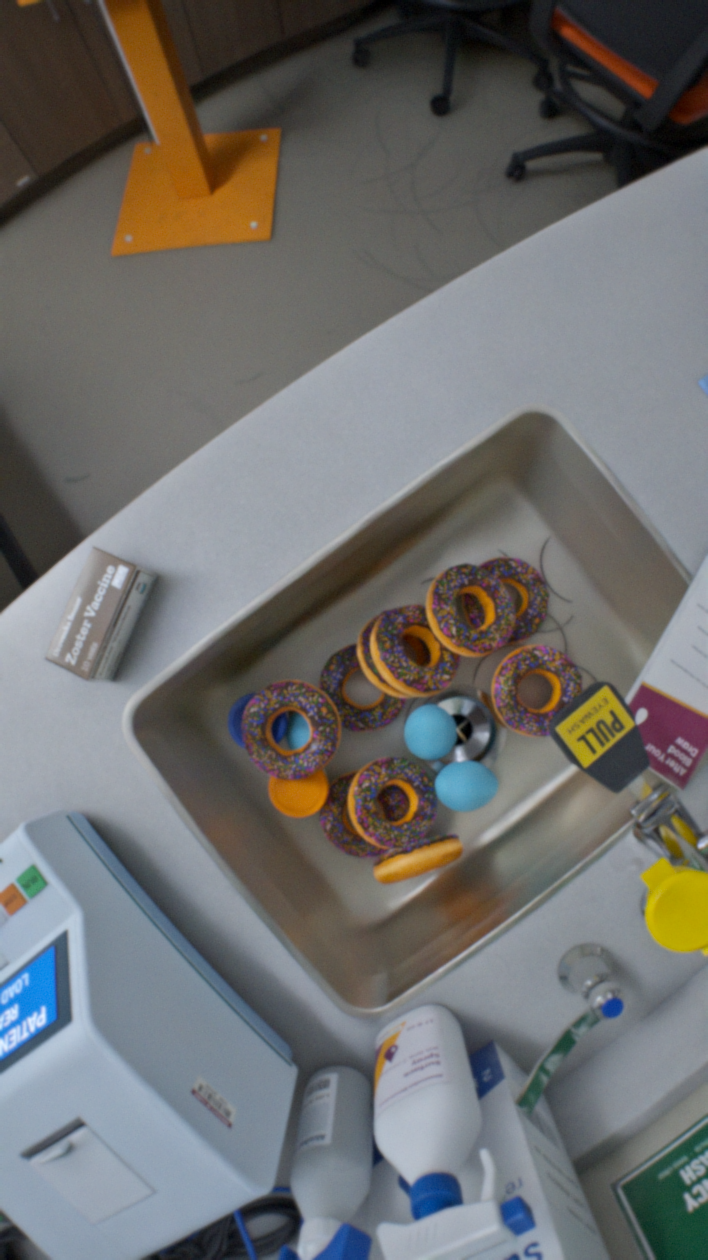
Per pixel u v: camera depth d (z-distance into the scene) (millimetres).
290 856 659
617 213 564
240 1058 401
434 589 631
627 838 503
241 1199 295
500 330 547
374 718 671
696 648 508
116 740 509
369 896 681
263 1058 424
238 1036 424
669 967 491
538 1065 399
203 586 522
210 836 508
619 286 555
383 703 674
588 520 631
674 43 860
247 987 488
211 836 510
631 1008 487
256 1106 367
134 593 490
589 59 1065
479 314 549
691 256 560
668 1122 375
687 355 548
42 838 412
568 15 959
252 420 537
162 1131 300
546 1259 242
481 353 545
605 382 543
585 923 496
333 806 660
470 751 727
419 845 598
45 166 1382
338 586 689
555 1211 281
